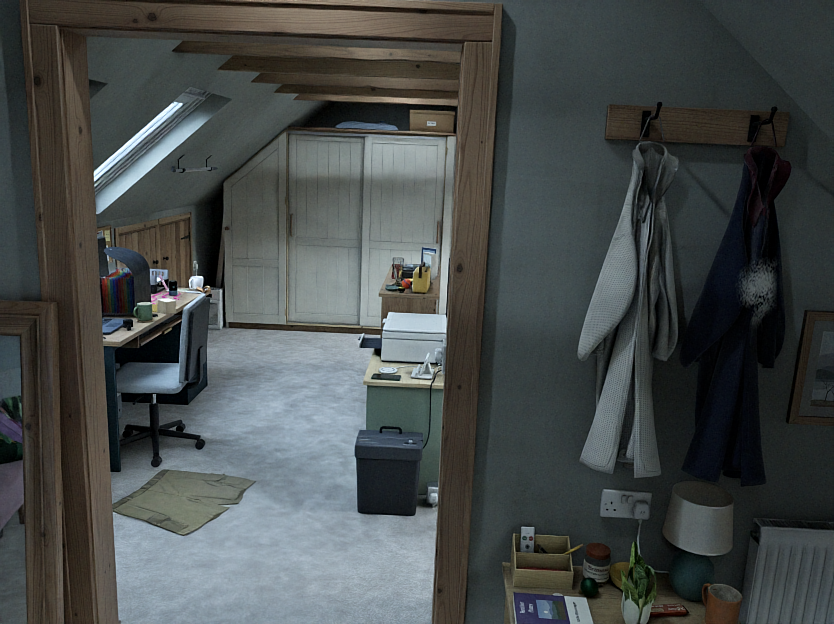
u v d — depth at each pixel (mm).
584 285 1949
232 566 2993
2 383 1991
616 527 2101
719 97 1834
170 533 3228
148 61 3052
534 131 1866
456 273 1932
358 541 3228
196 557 3047
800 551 2002
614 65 1825
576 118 1856
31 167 1898
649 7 1793
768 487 2060
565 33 1812
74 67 1911
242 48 3116
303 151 6618
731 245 1787
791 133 1848
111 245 5035
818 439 2025
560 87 1840
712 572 1942
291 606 2746
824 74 1607
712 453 1861
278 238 6745
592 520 2099
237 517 3394
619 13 1798
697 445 1885
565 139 1868
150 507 3437
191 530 3246
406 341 3864
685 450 2043
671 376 1998
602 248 1926
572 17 1803
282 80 4408
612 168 1880
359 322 6946
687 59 1817
